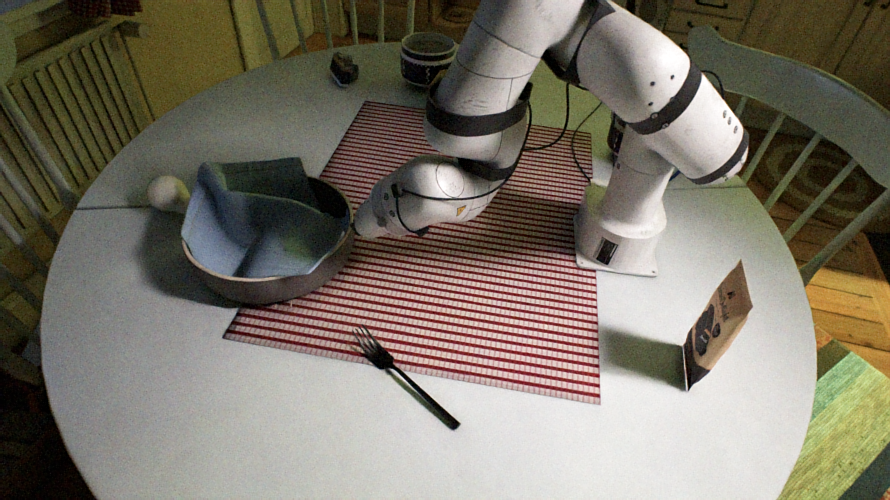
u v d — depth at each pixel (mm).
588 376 683
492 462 595
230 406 620
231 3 2113
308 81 1200
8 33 959
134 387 628
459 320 734
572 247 858
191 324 700
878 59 2334
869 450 1451
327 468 577
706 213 952
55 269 751
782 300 808
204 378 644
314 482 565
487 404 646
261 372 656
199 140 1004
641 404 661
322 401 634
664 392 676
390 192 608
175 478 557
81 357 652
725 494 586
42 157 1041
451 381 666
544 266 822
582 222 837
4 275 940
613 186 765
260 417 613
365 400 639
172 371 648
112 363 649
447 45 1203
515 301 767
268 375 654
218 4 2052
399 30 3165
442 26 2994
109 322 692
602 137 1114
